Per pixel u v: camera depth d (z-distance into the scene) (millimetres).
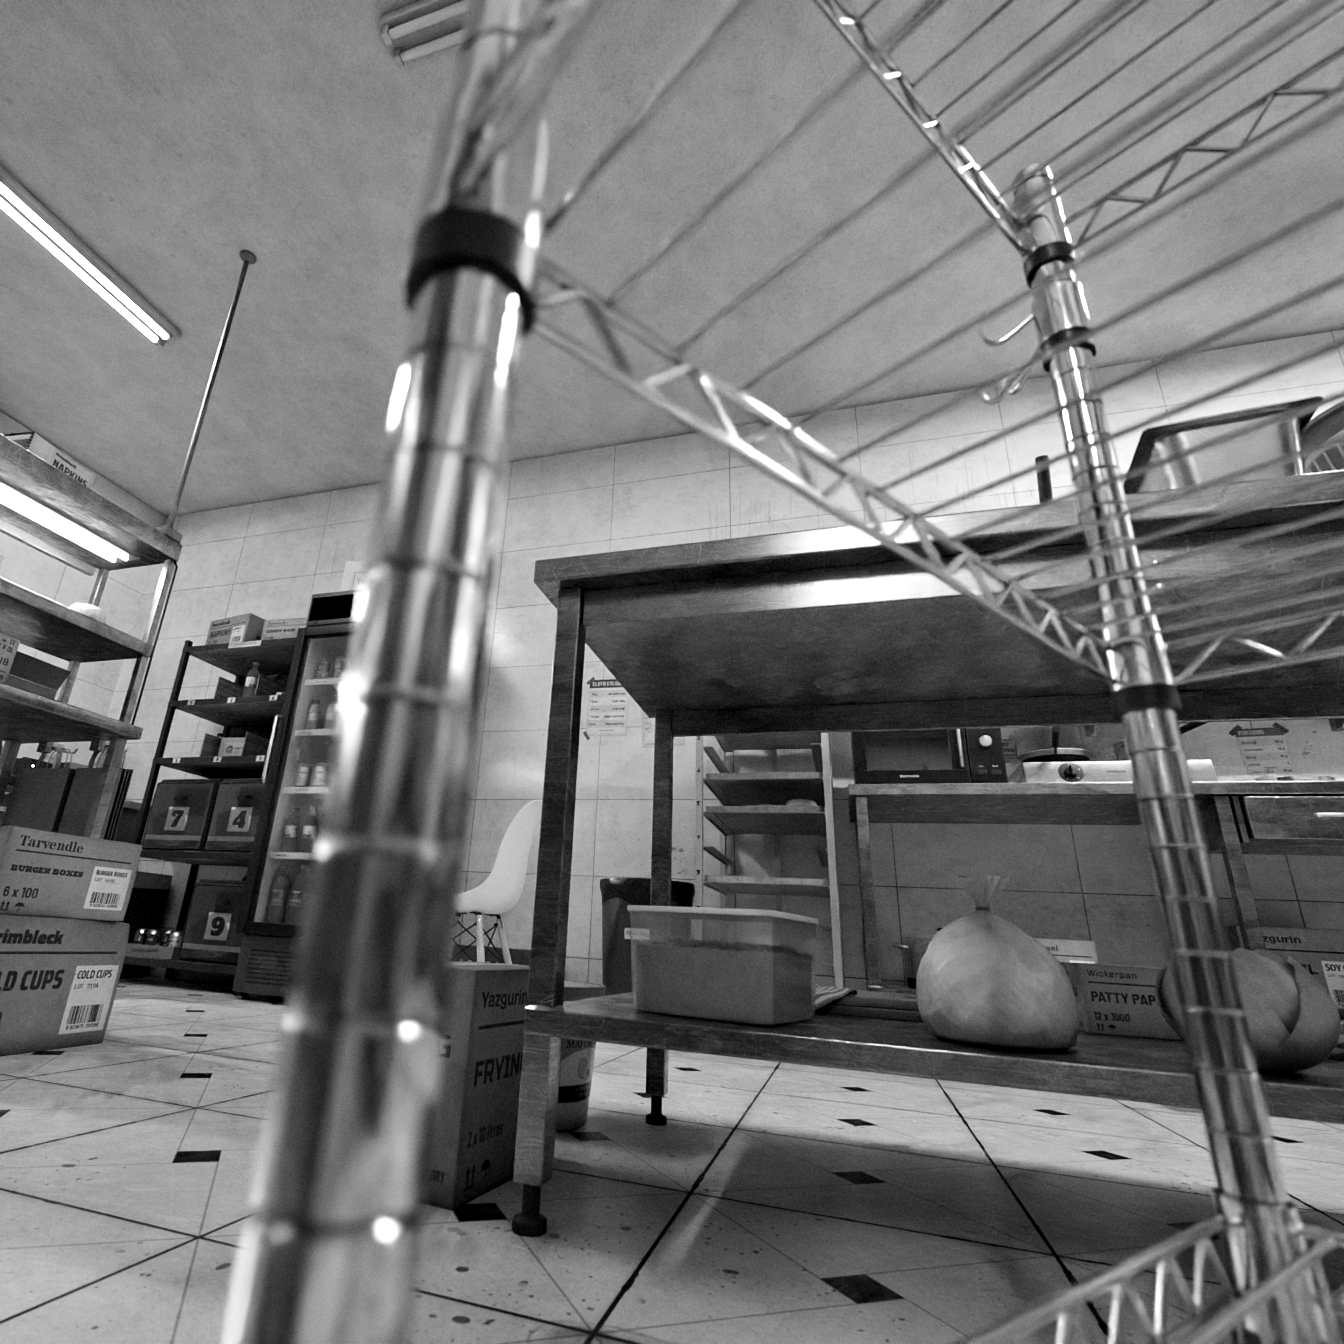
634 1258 824
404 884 117
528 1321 675
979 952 887
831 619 1213
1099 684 1414
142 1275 714
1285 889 2624
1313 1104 693
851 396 247
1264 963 798
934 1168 1261
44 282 3414
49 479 2284
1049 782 2433
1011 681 1427
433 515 139
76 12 2376
